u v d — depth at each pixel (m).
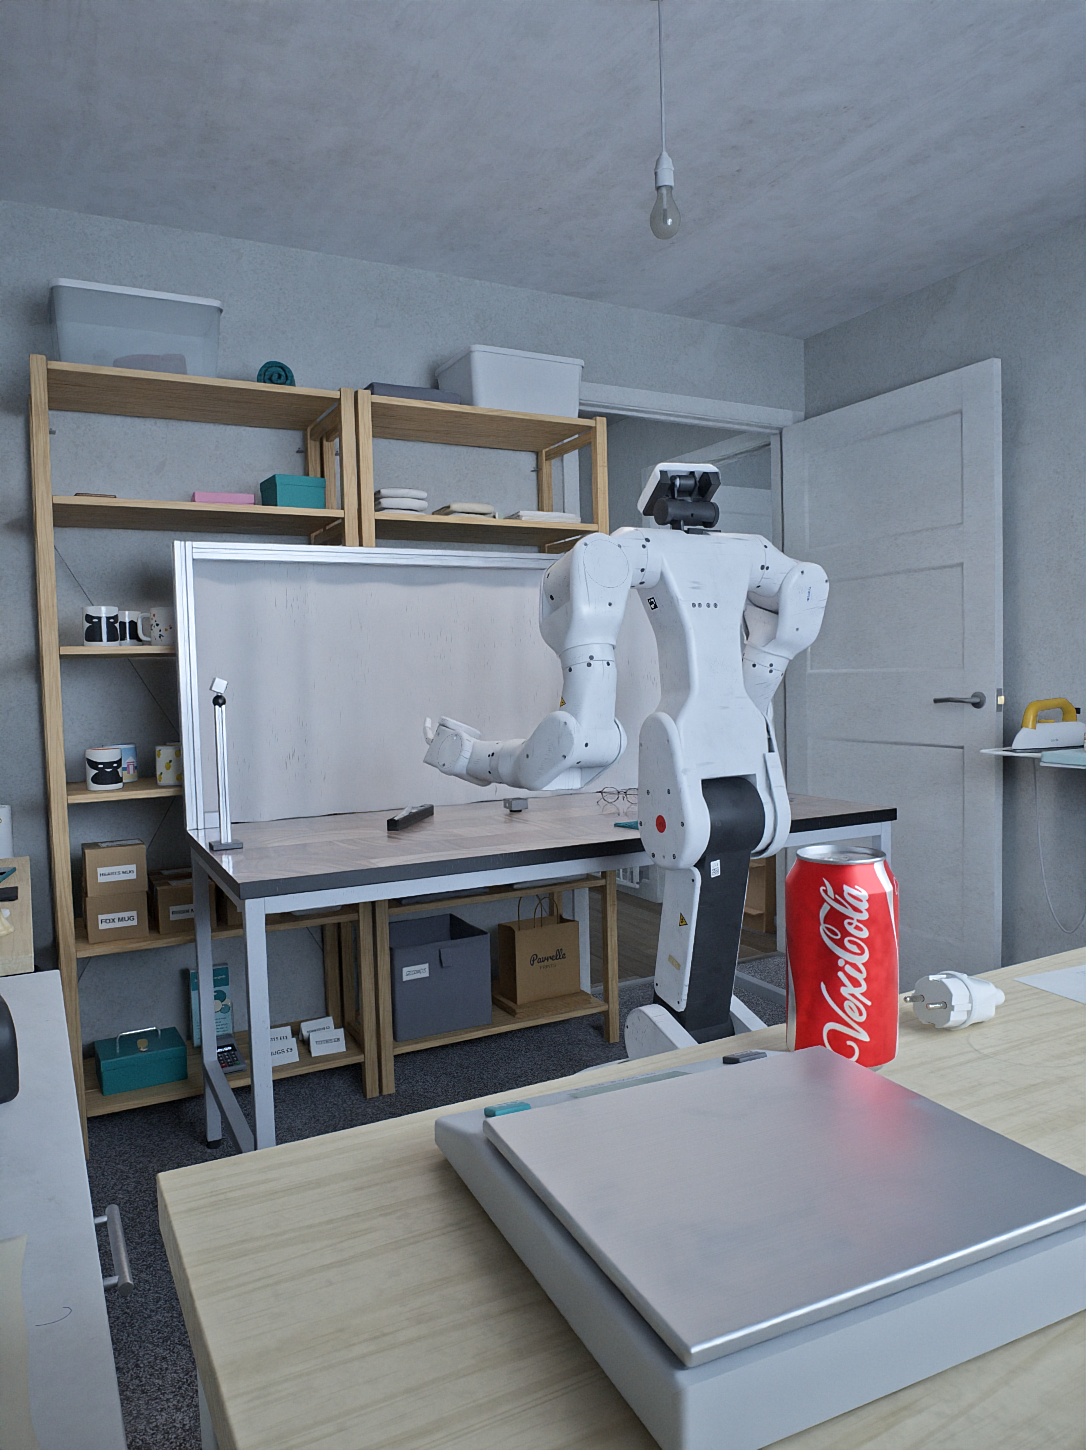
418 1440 0.287
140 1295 1.761
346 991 2.900
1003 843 3.041
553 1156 0.379
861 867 0.534
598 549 1.550
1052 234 2.785
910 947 3.233
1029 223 2.731
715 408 3.495
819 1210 0.335
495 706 2.686
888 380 3.347
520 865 1.901
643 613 2.892
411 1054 2.896
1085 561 2.757
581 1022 3.134
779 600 1.768
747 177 2.454
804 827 2.221
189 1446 1.400
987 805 2.945
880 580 3.282
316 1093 2.634
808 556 3.564
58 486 2.538
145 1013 2.691
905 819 3.239
